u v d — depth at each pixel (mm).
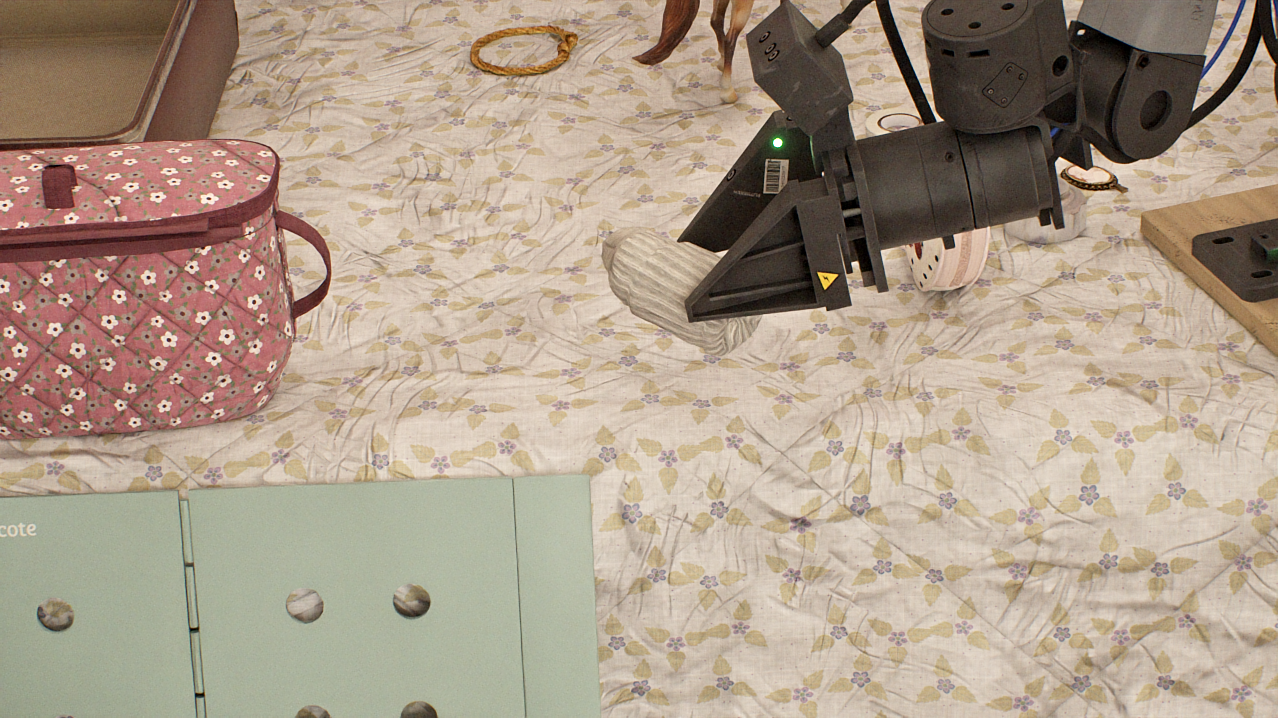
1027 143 1609
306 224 1738
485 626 1721
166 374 1712
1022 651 1757
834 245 1586
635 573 1728
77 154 1726
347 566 1713
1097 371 1759
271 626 1722
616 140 2059
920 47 2166
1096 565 1728
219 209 1674
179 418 1734
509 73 2153
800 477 1708
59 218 1668
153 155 1720
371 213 1975
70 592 1717
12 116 2110
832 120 1606
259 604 1719
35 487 1716
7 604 1719
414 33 2225
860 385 1760
